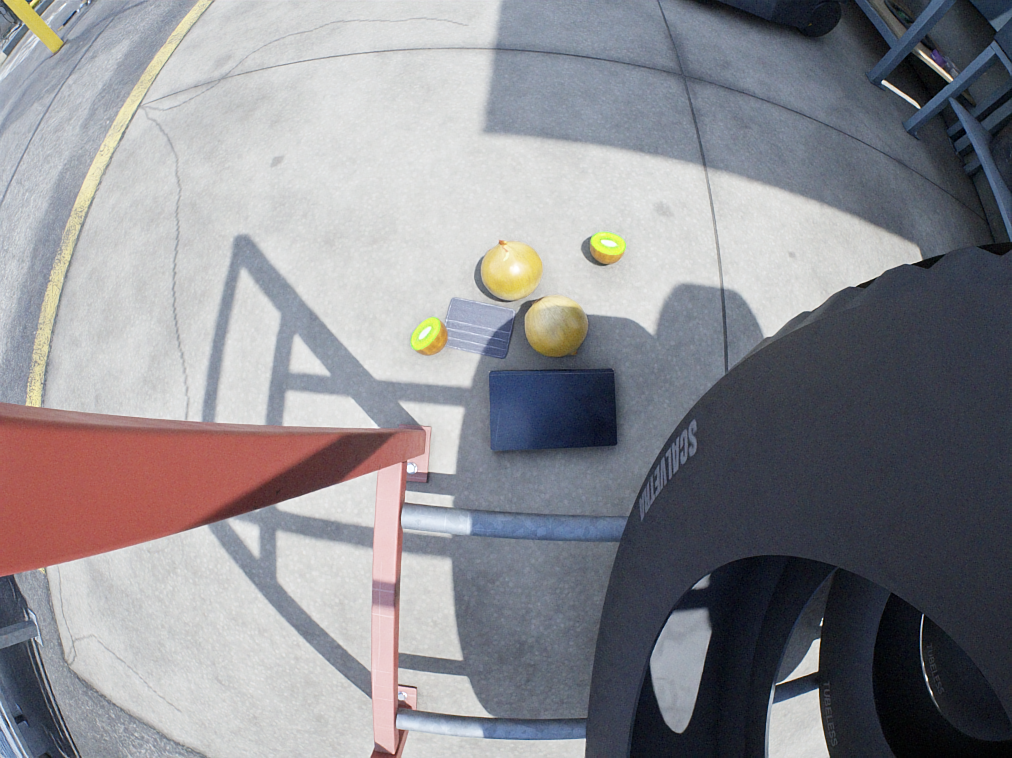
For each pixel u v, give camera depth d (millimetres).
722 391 226
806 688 360
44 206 662
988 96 439
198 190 635
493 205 616
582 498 542
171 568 514
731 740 307
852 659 307
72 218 645
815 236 615
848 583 367
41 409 62
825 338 137
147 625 490
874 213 631
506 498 543
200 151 653
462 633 508
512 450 554
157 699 456
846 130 674
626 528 374
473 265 599
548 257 601
